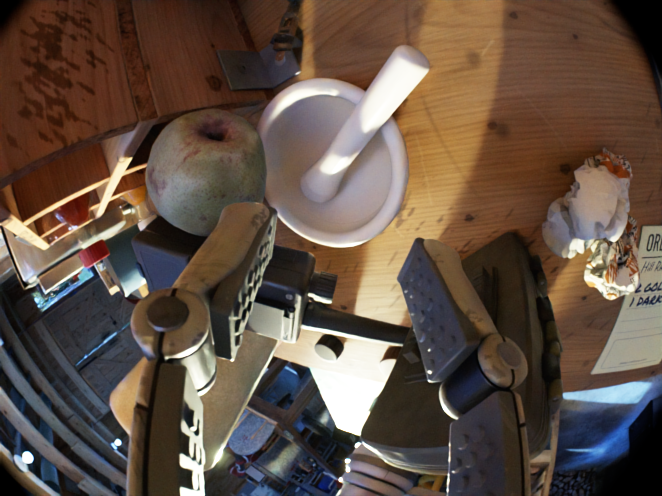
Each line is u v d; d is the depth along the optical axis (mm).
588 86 66
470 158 132
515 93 98
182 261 144
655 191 54
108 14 72
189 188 105
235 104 154
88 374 2449
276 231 252
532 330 69
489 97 108
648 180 56
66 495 905
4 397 548
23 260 257
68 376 2169
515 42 82
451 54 107
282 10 140
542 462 727
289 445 1462
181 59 117
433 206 160
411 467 74
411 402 89
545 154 103
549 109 90
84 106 77
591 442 804
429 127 137
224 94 144
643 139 50
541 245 126
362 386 552
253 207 61
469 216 148
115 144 133
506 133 113
